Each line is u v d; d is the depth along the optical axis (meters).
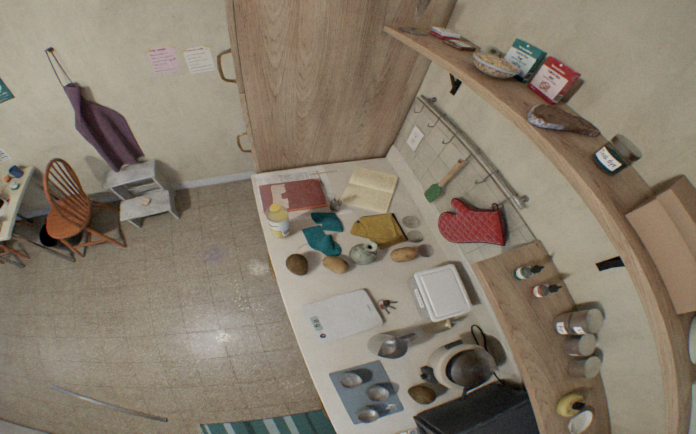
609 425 0.224
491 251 0.741
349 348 0.750
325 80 0.763
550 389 0.331
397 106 0.952
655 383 0.189
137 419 0.942
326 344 0.754
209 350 1.373
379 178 1.166
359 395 0.645
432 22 0.598
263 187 1.083
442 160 0.881
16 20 0.435
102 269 1.588
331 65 0.709
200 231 1.882
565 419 0.272
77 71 0.859
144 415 0.966
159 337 1.370
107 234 1.763
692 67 0.138
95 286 1.498
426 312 0.777
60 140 1.195
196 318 1.494
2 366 0.826
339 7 0.518
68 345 1.168
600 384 0.317
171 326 1.433
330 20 0.554
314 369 0.697
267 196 1.059
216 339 1.426
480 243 0.786
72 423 0.745
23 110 0.879
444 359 0.646
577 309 0.453
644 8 0.149
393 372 0.702
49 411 0.740
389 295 0.874
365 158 1.262
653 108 0.239
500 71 0.377
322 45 0.631
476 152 0.673
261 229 1.943
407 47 0.685
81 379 1.028
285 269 0.903
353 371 0.699
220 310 1.551
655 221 0.193
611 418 0.237
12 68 0.635
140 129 1.385
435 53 0.450
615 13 0.204
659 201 0.184
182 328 1.437
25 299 1.278
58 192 1.608
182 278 1.650
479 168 0.720
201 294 1.600
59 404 0.821
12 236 1.003
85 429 0.748
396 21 0.585
